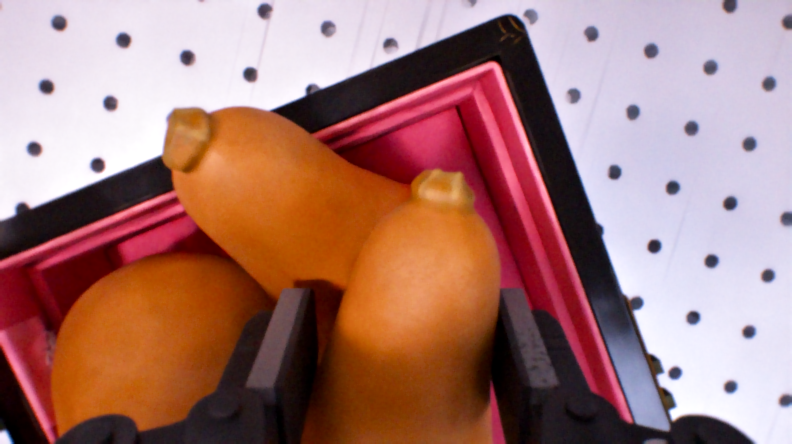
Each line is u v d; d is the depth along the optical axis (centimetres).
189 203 12.1
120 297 14.9
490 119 17.3
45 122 22.0
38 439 15.9
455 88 17.4
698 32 22.2
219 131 11.6
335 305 14.4
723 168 22.8
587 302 15.9
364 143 21.4
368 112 15.1
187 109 11.5
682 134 22.6
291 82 22.0
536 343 10.9
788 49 22.4
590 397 9.3
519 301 12.3
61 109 21.9
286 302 12.3
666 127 22.6
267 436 9.3
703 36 22.2
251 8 21.7
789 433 24.2
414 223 10.8
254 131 11.8
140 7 21.6
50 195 22.3
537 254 17.9
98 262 20.9
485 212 21.7
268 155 11.8
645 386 16.1
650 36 22.2
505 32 14.9
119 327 14.2
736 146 22.7
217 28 21.7
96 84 21.9
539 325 12.1
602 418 8.9
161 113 22.0
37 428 15.8
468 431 11.5
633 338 16.0
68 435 8.6
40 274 17.6
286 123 12.7
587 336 16.8
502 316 11.7
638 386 16.1
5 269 16.3
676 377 24.0
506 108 15.5
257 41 21.8
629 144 22.6
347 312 11.6
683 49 22.3
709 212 23.0
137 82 21.9
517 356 10.5
